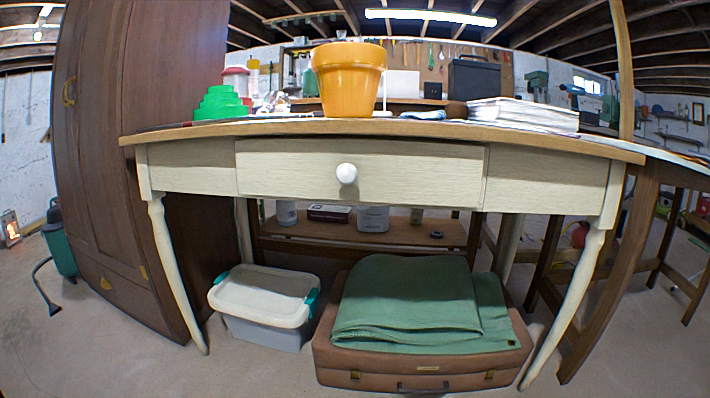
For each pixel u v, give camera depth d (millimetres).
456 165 409
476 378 609
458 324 648
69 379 305
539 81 2421
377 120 388
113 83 459
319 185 451
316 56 418
